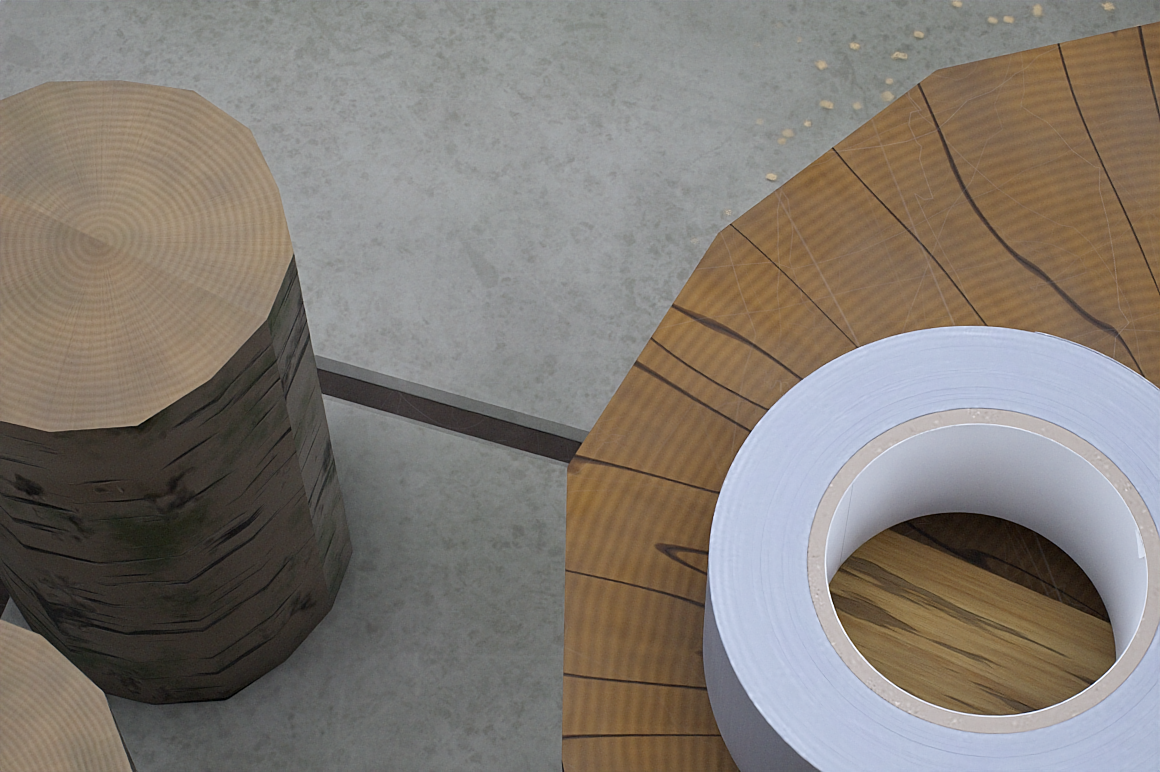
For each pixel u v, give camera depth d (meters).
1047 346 0.719
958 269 0.810
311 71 1.376
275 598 1.183
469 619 1.243
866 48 1.378
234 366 1.024
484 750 1.215
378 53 1.380
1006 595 0.740
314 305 1.316
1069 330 0.800
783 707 0.674
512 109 1.364
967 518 0.774
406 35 1.385
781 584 0.689
